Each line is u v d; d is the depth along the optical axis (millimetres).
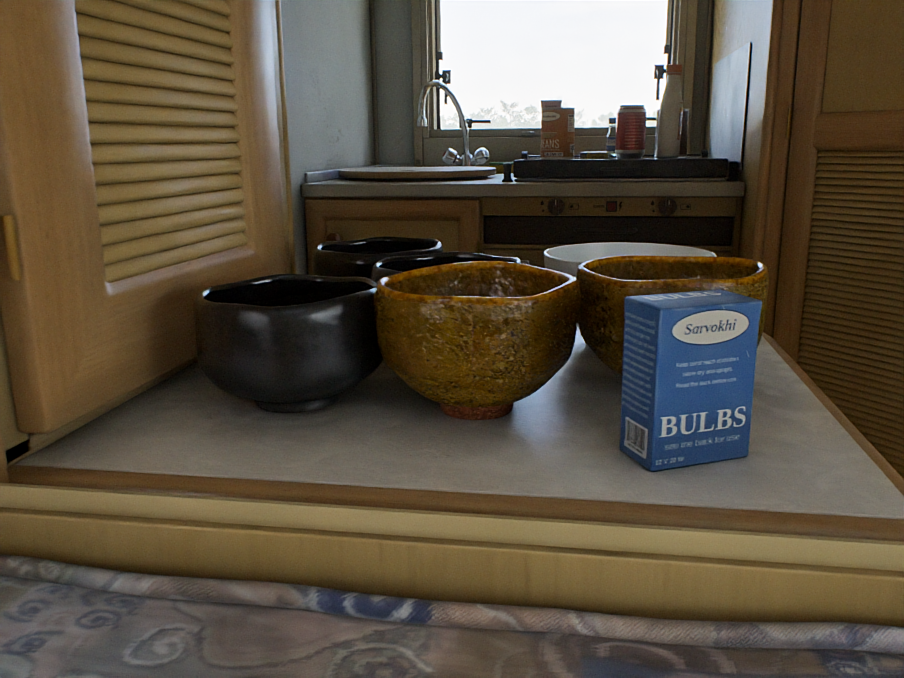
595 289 497
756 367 588
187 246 562
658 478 397
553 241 1690
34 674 297
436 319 432
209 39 577
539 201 1661
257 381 460
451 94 2059
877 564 314
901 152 1233
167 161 533
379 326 472
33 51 397
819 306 1386
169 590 344
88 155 442
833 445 437
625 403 422
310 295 561
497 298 428
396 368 467
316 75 1814
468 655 306
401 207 1707
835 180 1332
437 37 2251
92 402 453
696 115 2161
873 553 314
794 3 1341
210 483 402
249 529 353
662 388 393
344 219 1740
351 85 2080
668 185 1604
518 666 300
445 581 342
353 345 474
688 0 2071
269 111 671
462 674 295
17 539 374
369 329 486
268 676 295
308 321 455
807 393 527
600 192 1629
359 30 2137
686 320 389
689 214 1617
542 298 438
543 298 439
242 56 621
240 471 411
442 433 461
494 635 318
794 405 503
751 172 1535
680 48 2101
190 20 552
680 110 1703
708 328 394
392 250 770
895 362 1284
